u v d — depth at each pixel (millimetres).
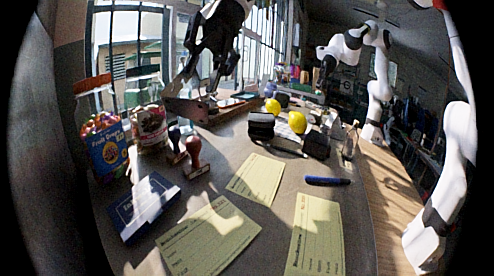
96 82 147
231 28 244
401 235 185
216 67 272
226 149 355
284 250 152
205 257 138
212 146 364
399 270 113
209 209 201
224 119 521
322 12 2498
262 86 893
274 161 322
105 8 186
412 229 149
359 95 3184
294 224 179
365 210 187
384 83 564
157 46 1989
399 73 2148
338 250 134
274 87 855
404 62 1913
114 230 133
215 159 317
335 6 1969
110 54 259
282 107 738
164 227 164
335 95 3630
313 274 115
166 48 433
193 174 251
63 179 92
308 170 297
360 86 3092
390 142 2179
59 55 91
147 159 291
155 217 157
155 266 116
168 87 209
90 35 178
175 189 207
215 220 185
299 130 433
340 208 201
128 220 140
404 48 1677
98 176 174
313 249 143
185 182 247
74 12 83
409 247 131
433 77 1206
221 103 573
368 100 3060
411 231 150
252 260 142
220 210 202
